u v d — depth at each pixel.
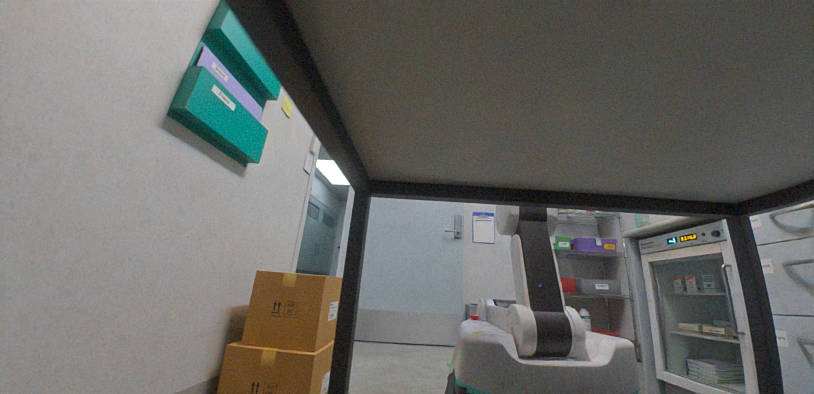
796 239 0.722
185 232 0.745
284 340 0.882
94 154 0.505
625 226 2.268
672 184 0.642
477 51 0.319
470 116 0.446
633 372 0.716
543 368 0.672
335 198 6.308
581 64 0.324
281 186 1.246
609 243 2.254
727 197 0.691
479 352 0.725
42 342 0.417
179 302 0.730
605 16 0.261
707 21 0.248
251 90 0.985
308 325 0.897
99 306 0.523
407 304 2.321
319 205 5.412
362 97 0.416
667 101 0.368
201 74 0.704
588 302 2.426
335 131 0.448
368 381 1.326
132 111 0.575
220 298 0.891
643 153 0.514
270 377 0.825
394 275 2.387
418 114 0.450
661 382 1.264
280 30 0.263
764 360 0.610
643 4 0.243
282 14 0.263
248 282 1.039
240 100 0.915
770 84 0.309
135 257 0.603
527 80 0.358
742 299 0.869
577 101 0.389
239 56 0.858
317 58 0.344
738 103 0.352
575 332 0.752
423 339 2.244
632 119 0.417
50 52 0.407
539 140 0.501
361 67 0.356
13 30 0.341
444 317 2.307
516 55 0.320
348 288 0.666
